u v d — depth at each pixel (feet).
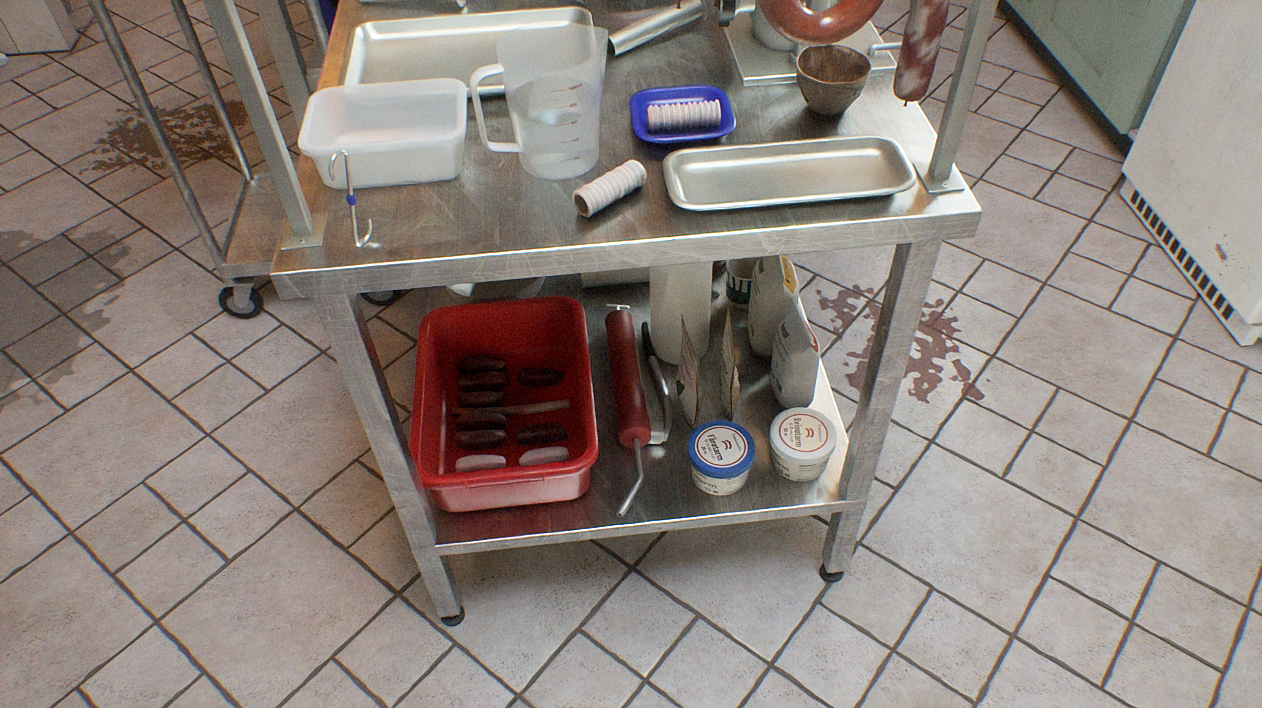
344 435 6.367
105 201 8.315
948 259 7.523
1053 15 9.024
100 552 5.752
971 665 5.128
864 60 3.748
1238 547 5.612
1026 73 9.539
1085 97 8.979
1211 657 5.132
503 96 3.965
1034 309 7.096
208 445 6.329
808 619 5.341
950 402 6.463
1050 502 5.872
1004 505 5.857
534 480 4.589
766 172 3.528
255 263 6.719
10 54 10.243
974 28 3.012
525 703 5.039
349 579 5.585
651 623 5.343
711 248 3.326
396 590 5.532
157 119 5.826
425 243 3.282
